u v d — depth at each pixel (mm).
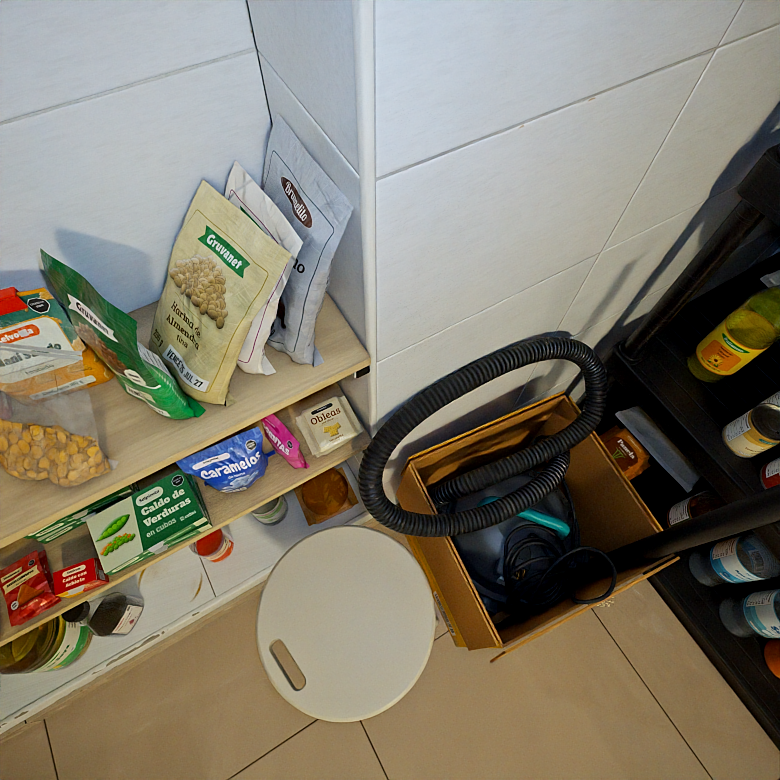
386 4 254
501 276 561
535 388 1053
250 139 478
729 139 586
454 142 357
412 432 849
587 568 1009
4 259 447
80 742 1069
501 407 1030
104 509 706
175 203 491
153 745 1069
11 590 642
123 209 468
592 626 1192
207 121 443
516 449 1129
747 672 1095
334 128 347
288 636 786
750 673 1094
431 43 285
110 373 520
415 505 886
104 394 519
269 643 781
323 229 412
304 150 414
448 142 354
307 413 756
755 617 1033
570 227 553
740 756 1078
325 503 1122
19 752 1059
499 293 593
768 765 1072
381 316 494
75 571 643
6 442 451
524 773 1058
